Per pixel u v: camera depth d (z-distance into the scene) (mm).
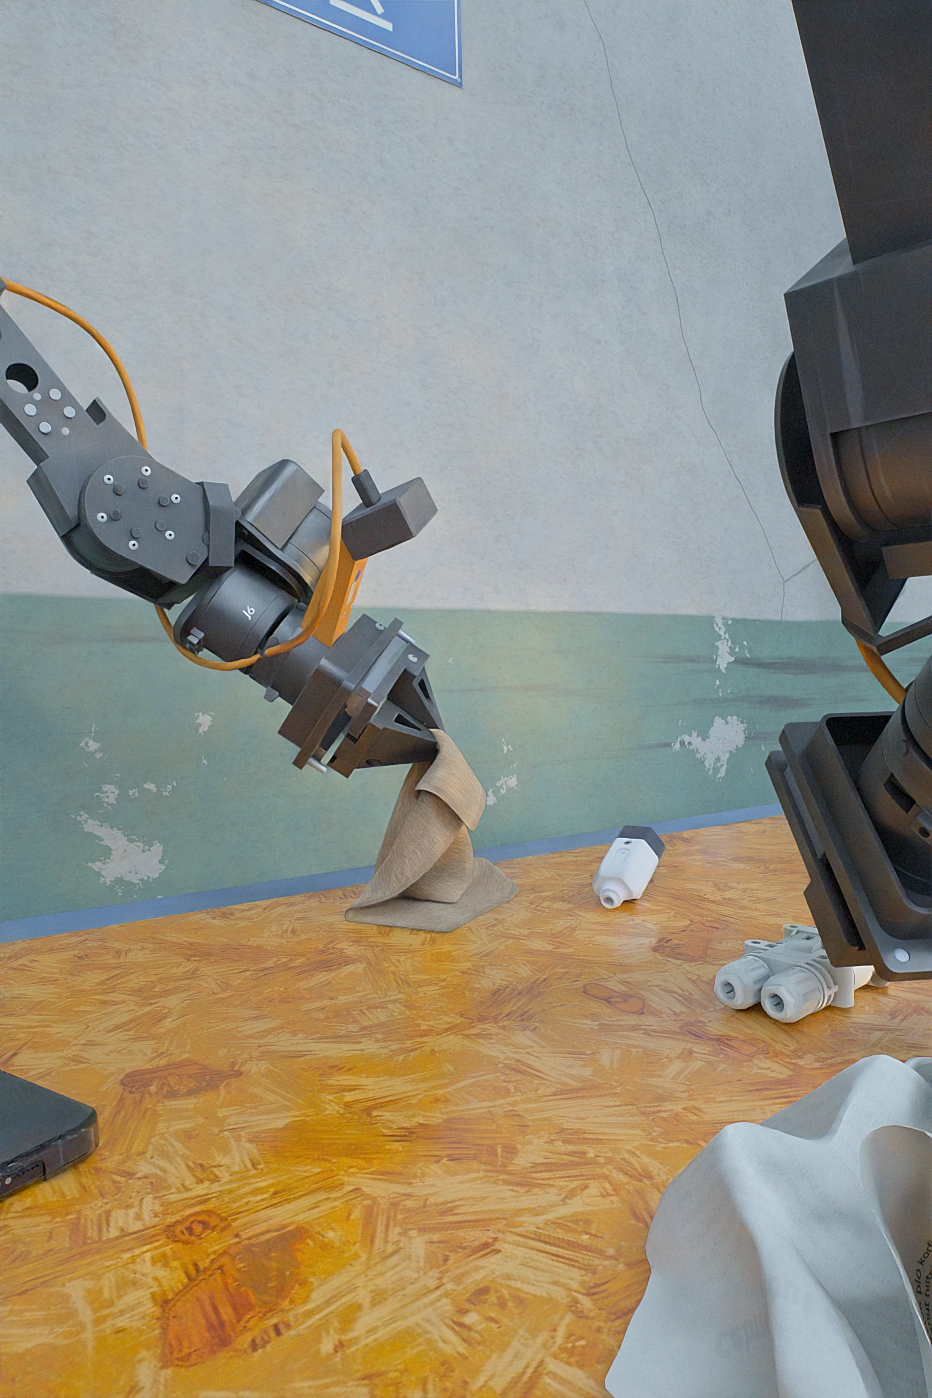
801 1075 320
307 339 766
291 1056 346
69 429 488
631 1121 289
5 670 636
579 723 940
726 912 541
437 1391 181
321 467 773
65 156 658
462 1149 274
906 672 1292
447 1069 331
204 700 716
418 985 424
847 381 222
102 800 673
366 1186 256
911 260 203
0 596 634
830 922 325
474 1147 275
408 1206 245
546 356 914
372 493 484
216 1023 382
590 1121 290
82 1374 188
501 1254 224
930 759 282
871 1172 166
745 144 1090
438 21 838
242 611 532
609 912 548
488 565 874
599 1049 346
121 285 680
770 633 1118
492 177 876
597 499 954
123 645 681
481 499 869
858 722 342
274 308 749
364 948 485
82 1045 362
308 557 553
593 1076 323
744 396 1089
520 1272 217
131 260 684
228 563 523
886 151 199
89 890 667
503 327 883
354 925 532
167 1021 386
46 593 651
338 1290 212
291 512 548
